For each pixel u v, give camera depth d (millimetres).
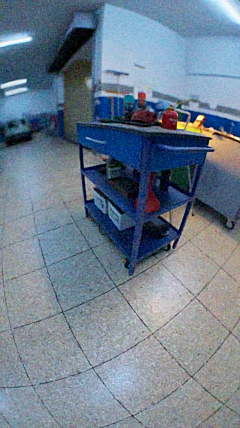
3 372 341
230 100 2258
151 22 1408
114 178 1044
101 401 337
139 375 480
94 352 595
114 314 796
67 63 3430
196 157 688
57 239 1285
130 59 2075
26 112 9470
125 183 952
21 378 357
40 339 610
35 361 484
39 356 518
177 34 1800
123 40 1685
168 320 750
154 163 552
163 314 786
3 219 1475
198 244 1257
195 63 2355
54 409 236
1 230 1327
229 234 1350
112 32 1465
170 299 867
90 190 2008
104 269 1065
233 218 1269
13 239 1243
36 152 4092
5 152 4933
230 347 505
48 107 10290
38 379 390
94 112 2829
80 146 1092
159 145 497
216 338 590
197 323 704
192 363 494
